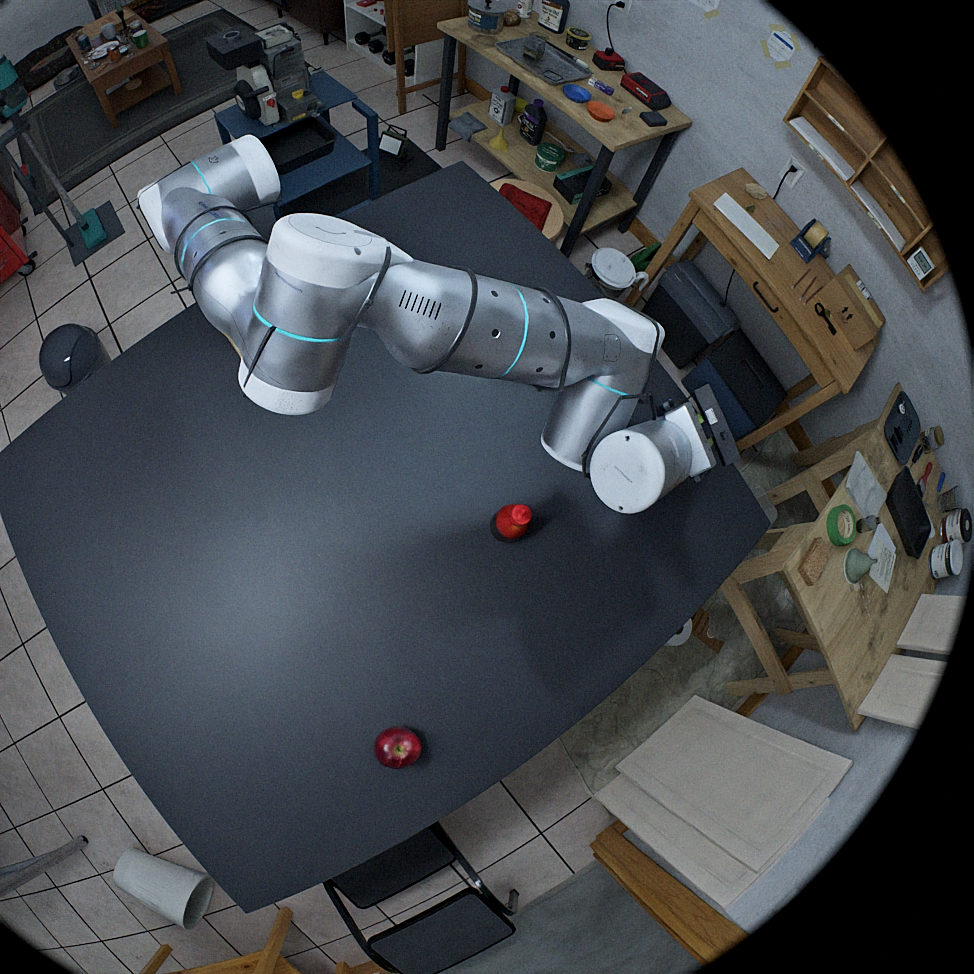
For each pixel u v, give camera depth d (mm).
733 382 1669
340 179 2213
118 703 883
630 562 950
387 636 923
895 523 1025
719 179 1321
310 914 1414
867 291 1099
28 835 1442
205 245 550
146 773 845
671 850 1045
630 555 954
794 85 931
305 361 487
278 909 1418
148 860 1353
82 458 1015
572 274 1119
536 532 969
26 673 1650
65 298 2084
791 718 1260
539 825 1511
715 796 1102
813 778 865
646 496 576
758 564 1299
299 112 1515
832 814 717
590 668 899
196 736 870
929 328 946
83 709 1623
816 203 1170
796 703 1307
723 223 1265
